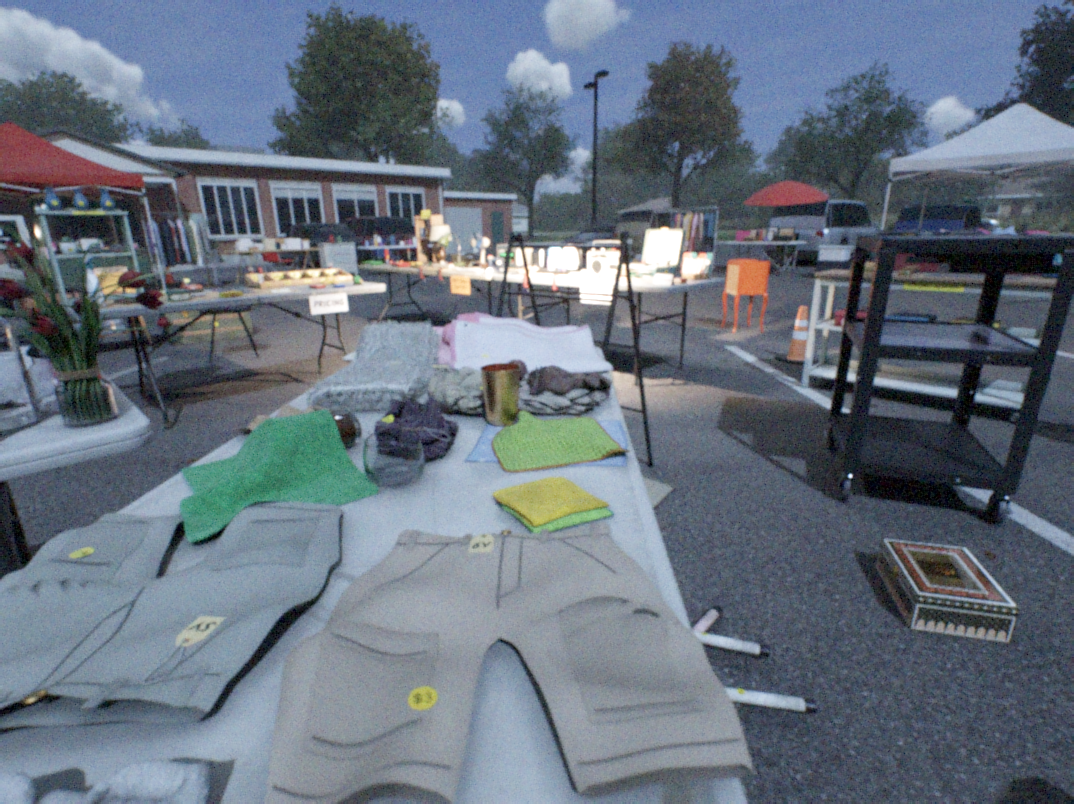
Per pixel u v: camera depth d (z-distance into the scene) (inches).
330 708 15.94
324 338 170.46
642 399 97.20
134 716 16.52
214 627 19.67
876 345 80.54
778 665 56.82
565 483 31.32
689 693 16.78
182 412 141.48
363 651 17.94
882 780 44.90
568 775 15.28
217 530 26.98
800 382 158.55
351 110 1301.49
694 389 153.57
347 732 15.59
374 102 1237.29
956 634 60.40
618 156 1641.85
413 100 1315.86
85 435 42.15
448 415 45.25
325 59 1250.96
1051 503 88.34
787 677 55.29
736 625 62.61
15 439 41.57
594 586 22.14
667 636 19.05
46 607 20.68
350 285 158.03
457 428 40.75
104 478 103.62
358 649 17.90
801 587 68.97
